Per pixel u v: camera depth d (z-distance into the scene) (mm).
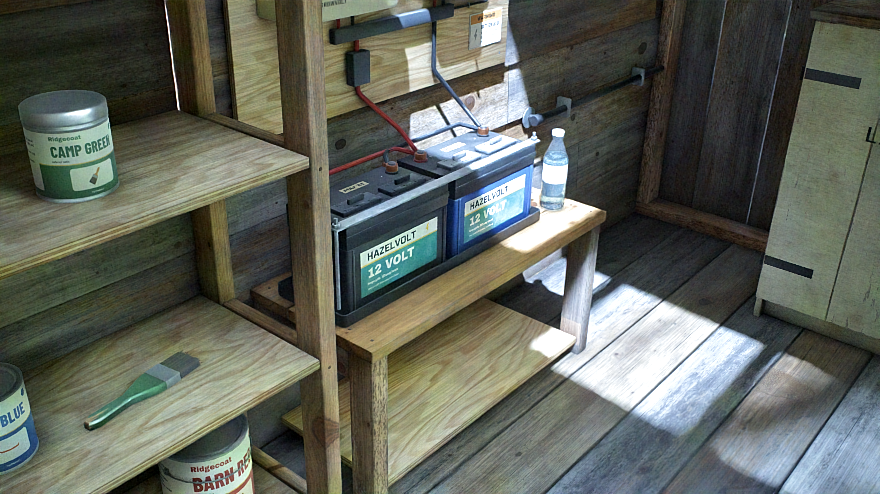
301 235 1425
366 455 1754
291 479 1762
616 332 2471
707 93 2964
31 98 1166
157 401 1400
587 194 2893
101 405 1388
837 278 2345
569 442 2037
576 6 2469
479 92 2236
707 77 2945
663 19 2880
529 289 2680
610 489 1899
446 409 2049
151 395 1406
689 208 3145
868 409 2176
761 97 2848
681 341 2436
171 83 1513
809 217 2337
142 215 1139
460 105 2098
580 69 2594
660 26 2895
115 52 1417
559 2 2397
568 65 2536
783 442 2055
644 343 2423
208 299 1689
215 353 1525
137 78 1460
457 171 1865
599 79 2699
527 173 2052
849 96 2165
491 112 2301
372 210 1676
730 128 2954
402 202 1717
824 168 2266
